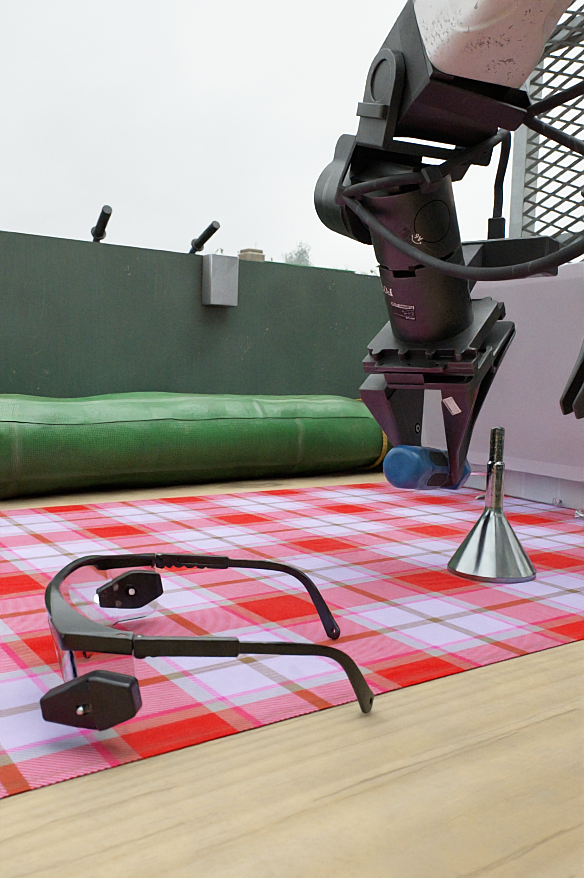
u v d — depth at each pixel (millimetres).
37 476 848
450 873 236
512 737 326
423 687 375
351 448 1111
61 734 315
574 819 267
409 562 618
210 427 979
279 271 1205
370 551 652
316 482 1056
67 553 617
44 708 299
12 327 989
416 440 592
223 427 992
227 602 499
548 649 432
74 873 232
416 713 346
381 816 265
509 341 582
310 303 1242
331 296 1264
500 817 267
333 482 1061
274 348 1211
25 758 296
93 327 1048
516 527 775
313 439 1073
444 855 245
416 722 337
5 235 976
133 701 294
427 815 267
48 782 279
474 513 847
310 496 931
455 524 781
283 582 549
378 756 306
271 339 1206
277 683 372
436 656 414
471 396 523
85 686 296
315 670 389
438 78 450
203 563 447
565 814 270
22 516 761
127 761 295
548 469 891
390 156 546
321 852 245
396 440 574
